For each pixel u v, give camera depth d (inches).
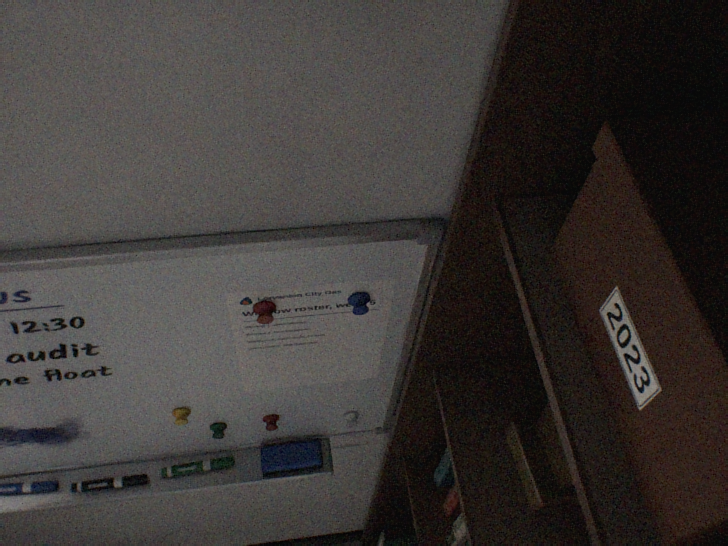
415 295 35.55
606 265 22.42
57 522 62.53
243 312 34.76
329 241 30.40
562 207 27.99
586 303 24.11
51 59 21.34
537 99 23.81
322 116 25.00
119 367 37.87
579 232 24.01
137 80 22.47
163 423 45.36
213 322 35.22
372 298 35.43
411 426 50.18
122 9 20.25
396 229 30.65
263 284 32.88
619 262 21.59
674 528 20.27
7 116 22.95
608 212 21.90
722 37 22.62
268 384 42.49
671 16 21.57
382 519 73.69
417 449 54.97
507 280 34.14
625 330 21.69
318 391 44.58
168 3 20.30
